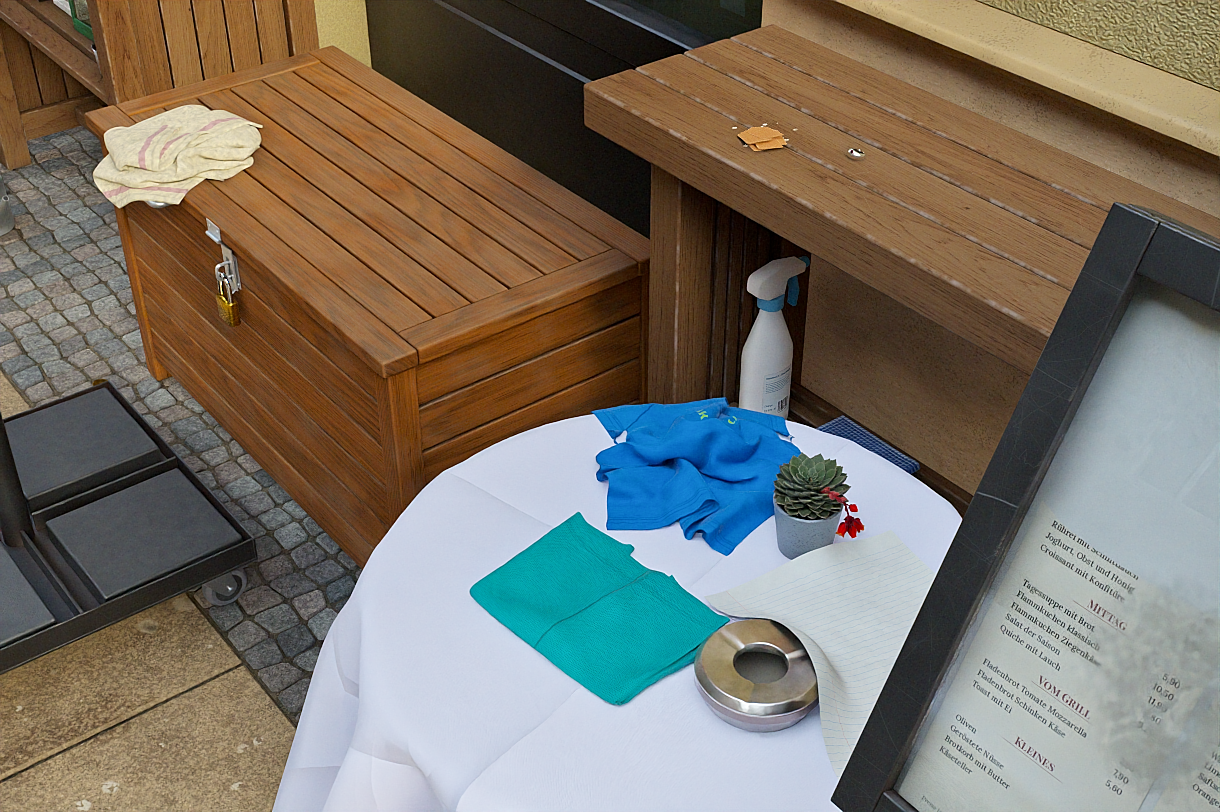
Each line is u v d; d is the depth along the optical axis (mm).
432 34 3561
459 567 1530
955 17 1963
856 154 1818
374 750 1388
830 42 2180
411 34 3639
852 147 1851
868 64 2137
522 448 1682
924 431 2315
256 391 2665
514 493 1623
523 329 2308
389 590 1496
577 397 2451
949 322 1624
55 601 2411
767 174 1795
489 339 2275
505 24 3315
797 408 2245
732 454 1624
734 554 1545
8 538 2507
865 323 2334
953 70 2019
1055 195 1750
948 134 1879
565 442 1691
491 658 1428
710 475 1631
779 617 1468
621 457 1646
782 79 2012
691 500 1582
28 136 3844
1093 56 1850
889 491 1620
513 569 1503
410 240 2429
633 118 1942
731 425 1646
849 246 1706
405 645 1436
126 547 2452
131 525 2496
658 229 2056
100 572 2405
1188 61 1773
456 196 2547
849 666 1417
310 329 2365
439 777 1316
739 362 2264
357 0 3768
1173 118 1733
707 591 1501
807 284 2242
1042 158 1825
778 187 1770
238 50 3138
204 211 2503
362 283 2323
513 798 1291
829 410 2241
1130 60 1830
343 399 2360
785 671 1408
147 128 2676
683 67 2045
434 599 1492
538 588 1493
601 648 1426
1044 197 1746
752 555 1544
